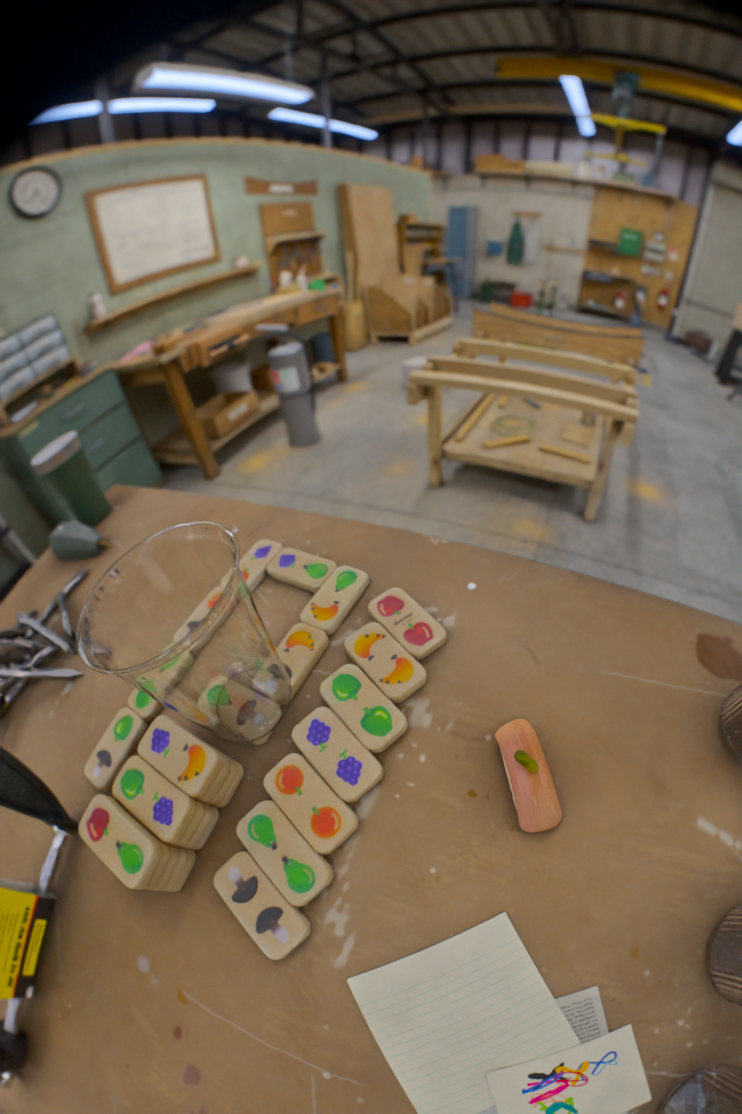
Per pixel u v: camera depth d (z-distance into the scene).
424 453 2.023
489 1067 0.165
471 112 2.681
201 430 1.687
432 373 1.325
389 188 2.658
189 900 0.213
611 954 0.212
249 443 2.150
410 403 1.396
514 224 4.380
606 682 0.337
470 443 1.759
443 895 0.237
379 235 2.870
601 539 1.657
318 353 2.929
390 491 1.803
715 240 3.562
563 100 2.220
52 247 0.662
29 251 0.564
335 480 1.861
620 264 4.509
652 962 0.207
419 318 3.332
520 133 3.022
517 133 3.031
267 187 1.562
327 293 2.030
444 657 0.346
